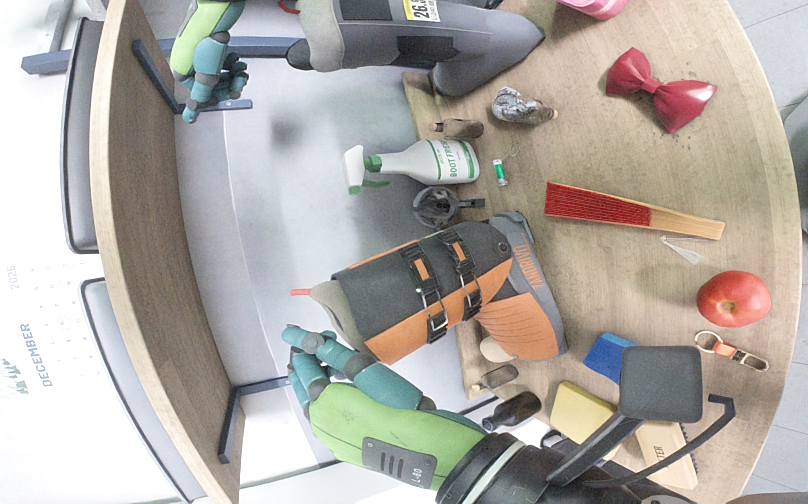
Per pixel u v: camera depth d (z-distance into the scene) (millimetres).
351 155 443
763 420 162
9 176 295
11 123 290
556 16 291
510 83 401
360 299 293
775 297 166
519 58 350
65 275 338
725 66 163
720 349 207
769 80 438
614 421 71
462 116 525
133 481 337
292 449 470
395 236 578
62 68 308
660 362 63
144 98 286
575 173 349
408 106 603
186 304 355
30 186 314
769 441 486
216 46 194
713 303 187
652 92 221
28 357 294
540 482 84
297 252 502
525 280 384
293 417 478
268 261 481
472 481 94
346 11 246
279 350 479
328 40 266
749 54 141
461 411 630
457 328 595
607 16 232
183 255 393
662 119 228
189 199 431
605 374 322
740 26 137
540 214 419
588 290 364
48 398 301
